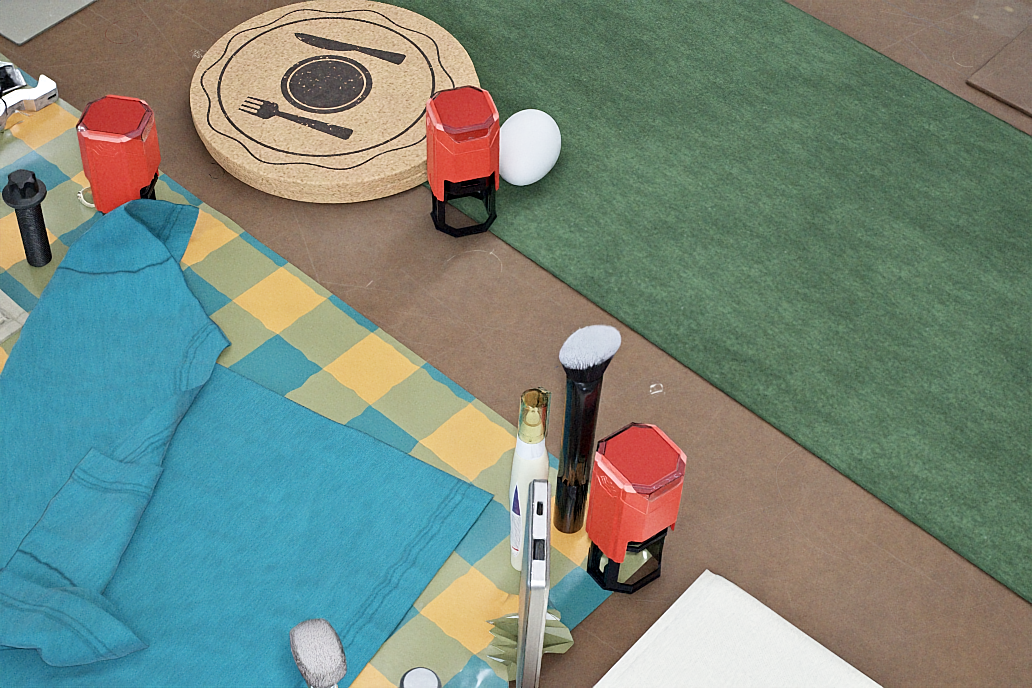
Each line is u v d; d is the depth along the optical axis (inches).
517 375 39.47
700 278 41.77
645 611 35.06
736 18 49.36
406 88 45.20
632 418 38.70
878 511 37.13
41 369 38.45
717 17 49.35
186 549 35.50
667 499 33.18
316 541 35.79
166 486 36.63
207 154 44.41
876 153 45.39
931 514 37.01
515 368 39.62
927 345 40.52
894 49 48.87
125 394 38.28
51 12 48.27
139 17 48.42
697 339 40.36
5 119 44.69
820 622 35.05
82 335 39.41
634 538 33.63
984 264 42.56
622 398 39.11
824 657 33.98
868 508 37.17
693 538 36.41
